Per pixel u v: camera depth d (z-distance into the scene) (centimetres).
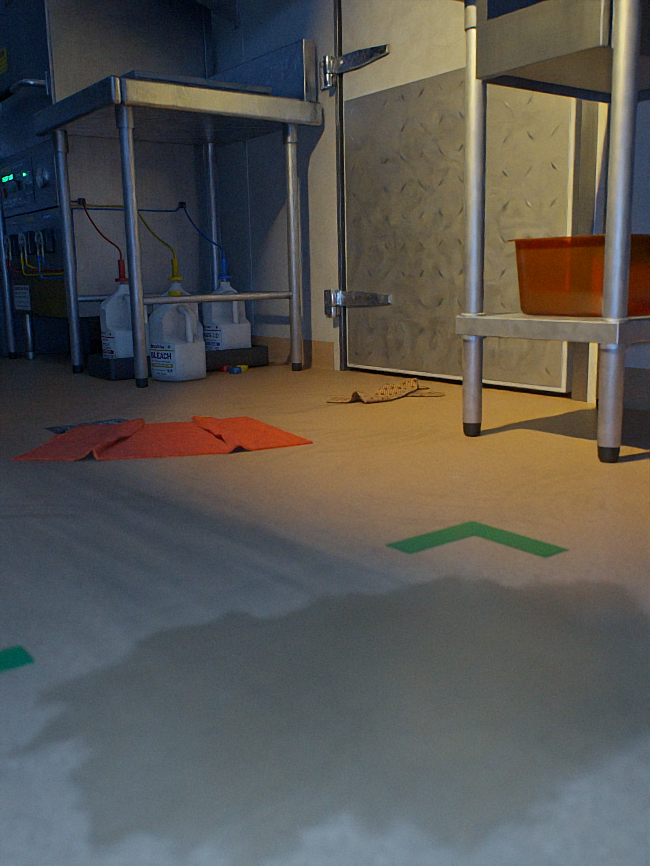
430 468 147.1
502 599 88.0
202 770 58.8
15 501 131.4
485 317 164.8
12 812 54.6
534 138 217.2
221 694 69.4
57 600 90.5
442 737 62.3
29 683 72.0
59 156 292.1
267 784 57.0
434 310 254.9
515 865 48.7
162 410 217.5
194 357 276.7
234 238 342.4
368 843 50.9
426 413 203.9
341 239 287.2
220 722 65.1
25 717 66.5
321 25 280.4
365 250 277.1
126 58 309.8
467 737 62.2
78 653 77.6
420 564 99.1
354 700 67.9
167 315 273.3
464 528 112.1
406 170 256.7
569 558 100.0
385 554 102.9
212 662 75.2
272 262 322.5
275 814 53.8
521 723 63.9
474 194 164.1
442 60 239.3
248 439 174.5
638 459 150.3
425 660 74.6
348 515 119.7
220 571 98.2
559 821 52.5
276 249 319.1
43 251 311.1
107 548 107.5
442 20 237.4
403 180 258.3
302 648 77.6
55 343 389.9
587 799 54.6
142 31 311.9
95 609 87.8
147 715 66.3
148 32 313.3
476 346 169.8
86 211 303.6
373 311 277.9
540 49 145.6
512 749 60.5
